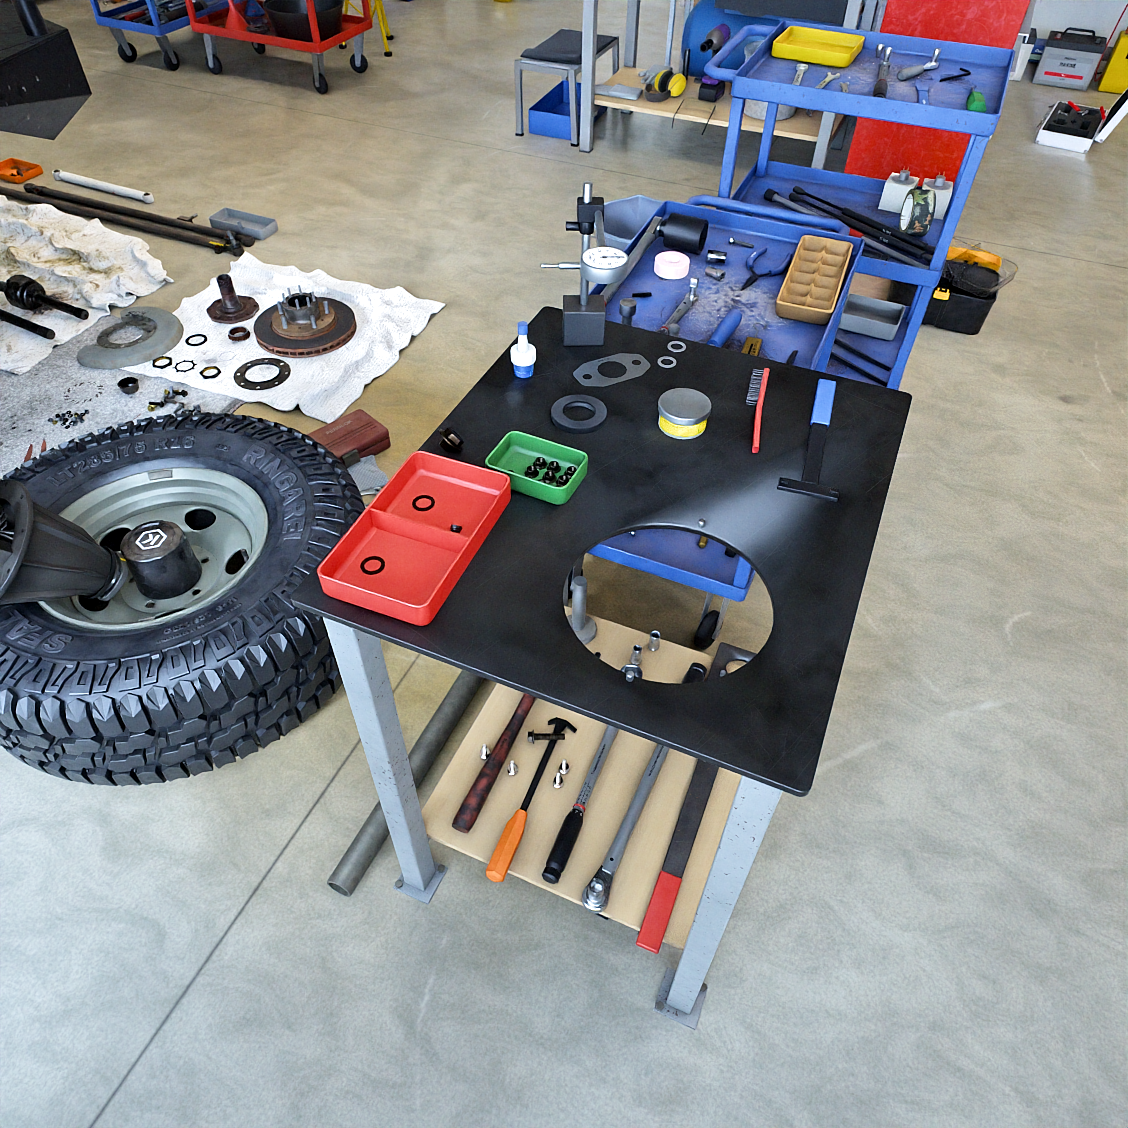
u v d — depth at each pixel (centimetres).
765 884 147.9
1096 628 188.6
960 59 194.3
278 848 151.1
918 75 187.5
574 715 153.2
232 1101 124.8
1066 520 212.4
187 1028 131.3
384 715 107.1
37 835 152.3
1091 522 212.0
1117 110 368.3
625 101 353.9
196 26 407.3
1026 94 422.9
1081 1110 125.7
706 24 372.7
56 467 176.8
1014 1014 134.4
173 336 257.9
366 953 139.1
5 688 140.9
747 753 77.3
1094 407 245.1
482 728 151.1
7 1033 130.6
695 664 157.2
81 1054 128.8
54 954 138.5
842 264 170.0
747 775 76.4
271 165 352.7
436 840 137.6
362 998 134.5
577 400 112.2
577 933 141.7
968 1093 126.9
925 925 143.6
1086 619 190.3
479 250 305.1
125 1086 126.0
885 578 198.0
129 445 182.1
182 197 330.6
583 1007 134.0
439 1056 129.1
